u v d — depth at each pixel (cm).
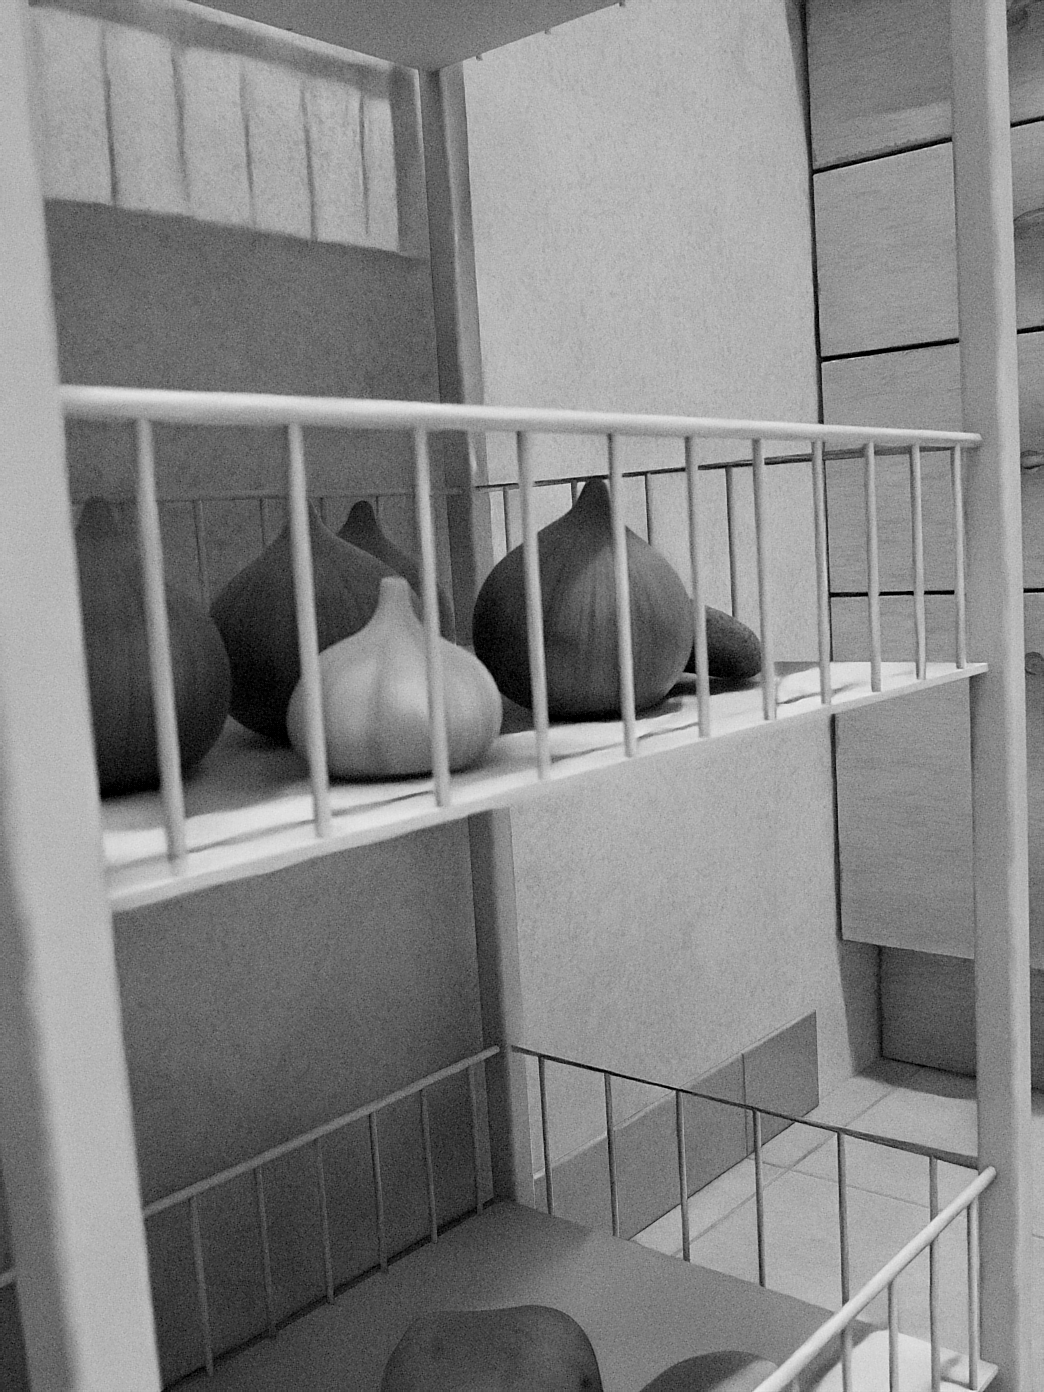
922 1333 76.9
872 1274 83.4
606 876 87.4
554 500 82.4
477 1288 66.8
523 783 33.6
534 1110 82.6
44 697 22.5
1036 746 98.1
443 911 76.1
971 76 51.7
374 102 70.4
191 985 63.4
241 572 43.3
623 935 88.9
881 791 106.5
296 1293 68.8
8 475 21.9
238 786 35.8
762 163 99.2
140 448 24.8
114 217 59.2
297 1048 68.4
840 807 109.0
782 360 102.0
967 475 53.9
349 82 69.1
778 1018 104.4
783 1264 85.3
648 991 91.2
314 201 67.6
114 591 34.5
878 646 47.2
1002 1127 56.4
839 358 106.2
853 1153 99.9
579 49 82.9
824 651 44.4
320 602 41.4
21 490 22.0
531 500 33.1
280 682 41.3
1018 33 92.4
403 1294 66.7
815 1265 84.9
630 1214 89.4
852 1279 83.0
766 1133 102.4
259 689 41.6
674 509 91.9
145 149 60.2
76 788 22.9
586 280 84.1
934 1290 52.8
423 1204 75.6
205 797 34.4
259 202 65.1
